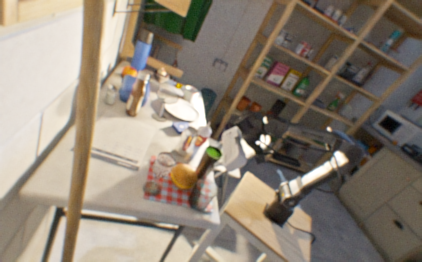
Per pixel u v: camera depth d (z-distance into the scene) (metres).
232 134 0.866
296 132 0.754
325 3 2.243
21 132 0.527
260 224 0.876
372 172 2.645
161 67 1.552
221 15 2.175
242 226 0.840
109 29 0.996
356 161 0.754
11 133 0.487
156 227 0.872
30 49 0.446
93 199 0.634
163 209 0.706
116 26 1.112
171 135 1.043
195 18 1.816
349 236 2.405
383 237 2.363
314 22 2.326
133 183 0.733
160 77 1.418
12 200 0.624
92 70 0.336
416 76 2.838
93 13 0.297
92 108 0.371
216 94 2.400
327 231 2.295
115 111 0.997
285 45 2.204
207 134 1.030
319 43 2.449
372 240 2.497
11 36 0.386
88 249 1.219
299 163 2.929
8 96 0.430
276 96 2.738
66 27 0.568
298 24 2.315
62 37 0.564
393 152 2.514
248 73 2.316
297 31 2.351
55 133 0.755
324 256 1.992
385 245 2.330
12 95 0.441
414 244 2.142
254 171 2.552
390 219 2.354
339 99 2.621
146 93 1.109
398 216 2.307
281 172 2.827
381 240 2.371
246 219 0.862
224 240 1.633
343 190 2.875
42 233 1.144
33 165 0.672
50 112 0.649
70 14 0.581
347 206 2.836
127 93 1.054
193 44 2.285
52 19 0.502
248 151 1.429
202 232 1.600
